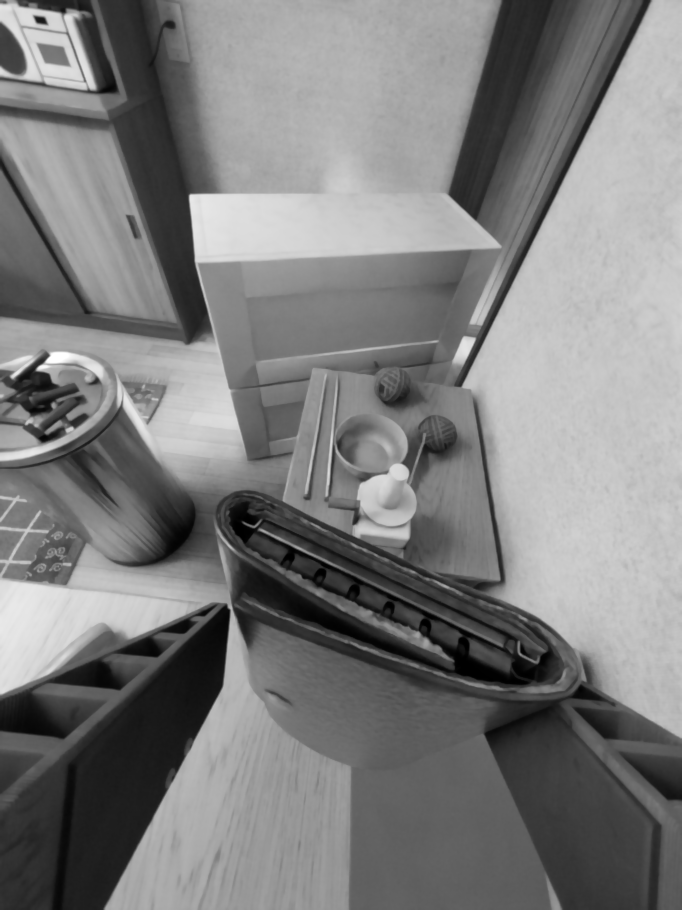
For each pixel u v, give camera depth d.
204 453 1.364
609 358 0.415
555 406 0.510
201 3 1.098
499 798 0.303
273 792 0.292
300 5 1.083
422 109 1.244
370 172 1.406
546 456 0.516
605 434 0.406
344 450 0.664
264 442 1.295
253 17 1.111
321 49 1.152
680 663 0.289
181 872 0.263
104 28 0.982
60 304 1.602
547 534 0.489
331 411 0.737
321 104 1.259
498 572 0.570
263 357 0.992
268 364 1.009
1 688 0.315
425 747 0.078
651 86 0.405
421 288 0.954
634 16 0.433
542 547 0.497
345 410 0.742
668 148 0.370
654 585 0.321
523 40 1.050
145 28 1.136
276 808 0.287
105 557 1.109
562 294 0.530
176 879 0.261
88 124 1.081
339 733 0.085
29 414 0.689
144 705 0.050
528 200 1.431
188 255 1.600
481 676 0.069
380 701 0.059
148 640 0.066
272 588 0.058
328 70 1.189
